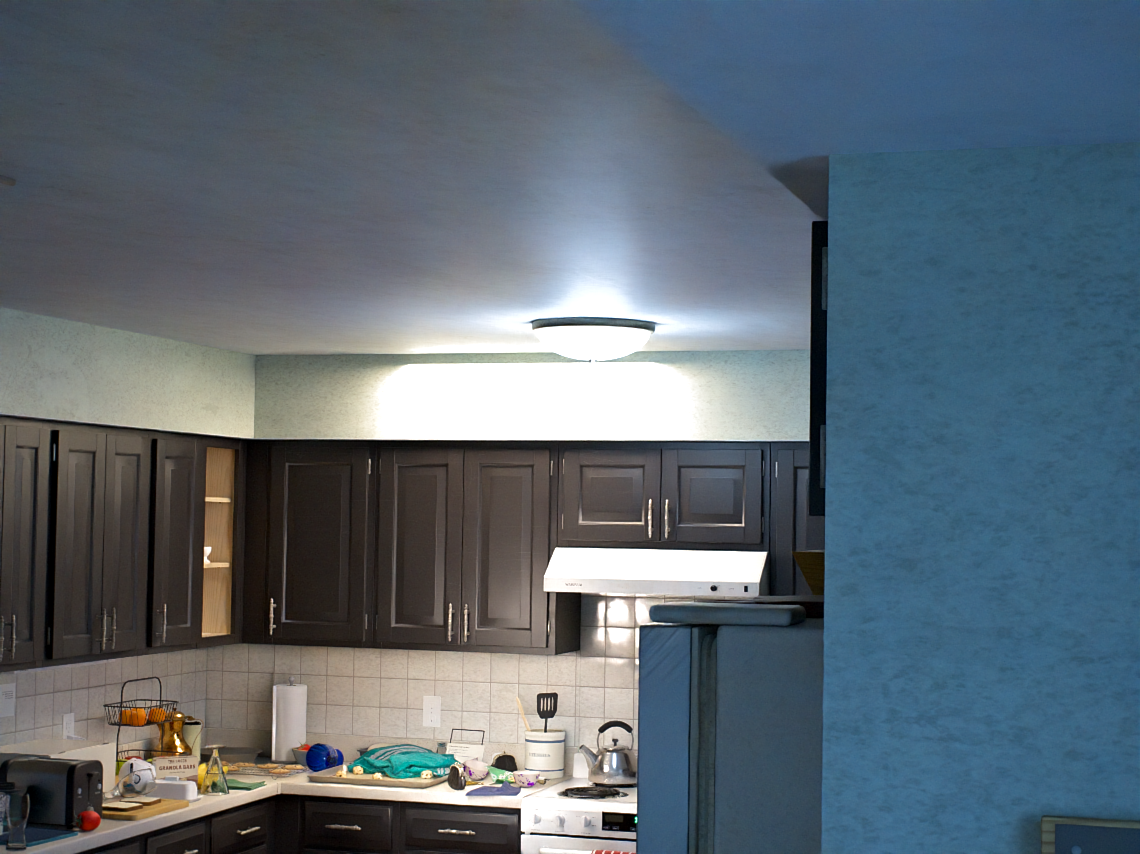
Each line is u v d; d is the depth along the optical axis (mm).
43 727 6543
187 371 6751
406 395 7062
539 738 7030
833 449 1471
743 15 1081
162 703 6917
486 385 6972
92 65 2585
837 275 1477
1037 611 1421
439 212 3782
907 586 1449
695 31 1118
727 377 6712
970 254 1448
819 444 1622
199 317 5882
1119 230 1417
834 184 1481
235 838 6533
